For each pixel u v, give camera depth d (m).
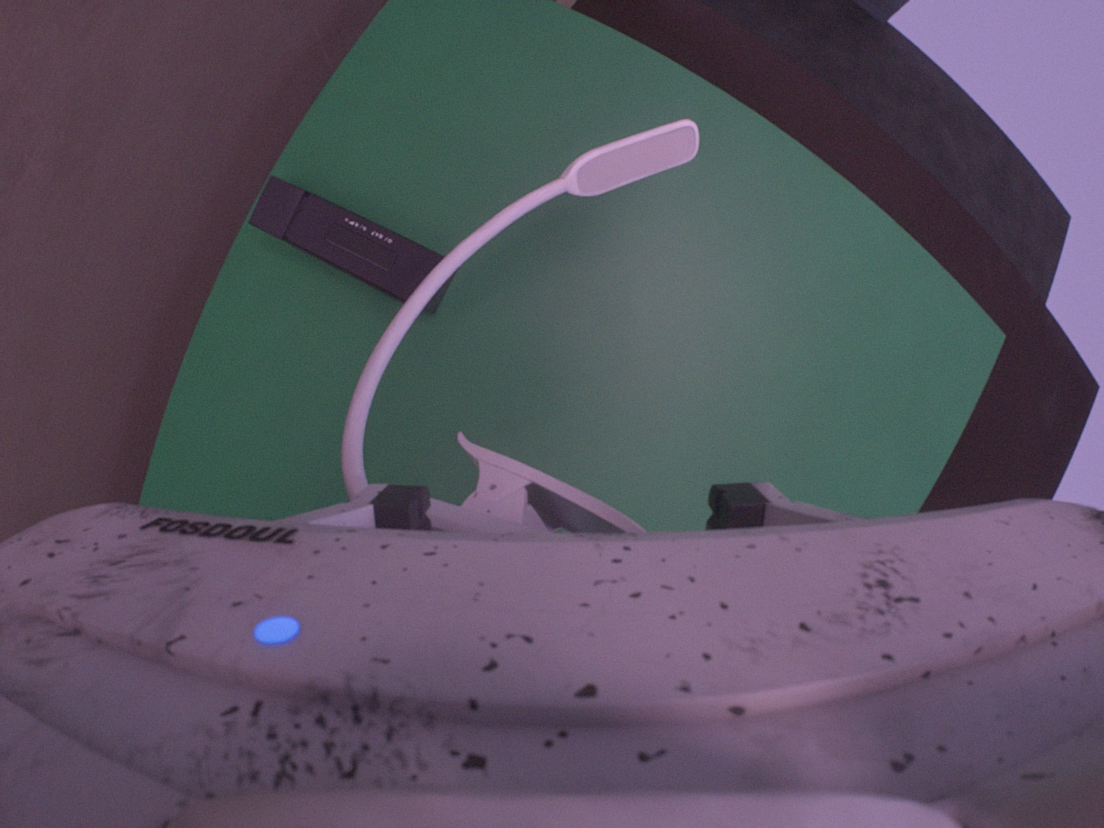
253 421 0.502
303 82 0.496
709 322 0.475
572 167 0.259
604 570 0.061
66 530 0.061
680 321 0.476
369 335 0.486
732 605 0.051
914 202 1.109
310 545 0.066
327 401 0.496
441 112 0.454
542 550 0.067
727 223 0.462
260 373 0.494
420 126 0.456
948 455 0.486
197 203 0.462
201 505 0.518
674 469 0.496
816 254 0.462
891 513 0.497
